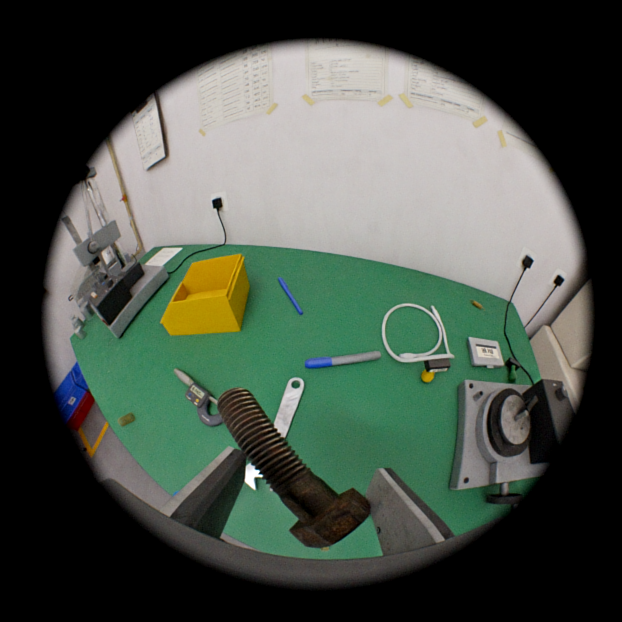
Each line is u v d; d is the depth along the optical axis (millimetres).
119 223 787
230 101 281
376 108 262
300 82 234
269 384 331
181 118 309
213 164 471
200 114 308
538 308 427
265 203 563
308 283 516
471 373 320
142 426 232
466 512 126
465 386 275
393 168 385
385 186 431
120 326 375
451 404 282
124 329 393
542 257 312
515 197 262
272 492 198
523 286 421
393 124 286
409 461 225
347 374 344
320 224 575
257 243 688
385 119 281
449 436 240
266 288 506
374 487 64
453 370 331
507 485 111
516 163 198
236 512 163
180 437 240
